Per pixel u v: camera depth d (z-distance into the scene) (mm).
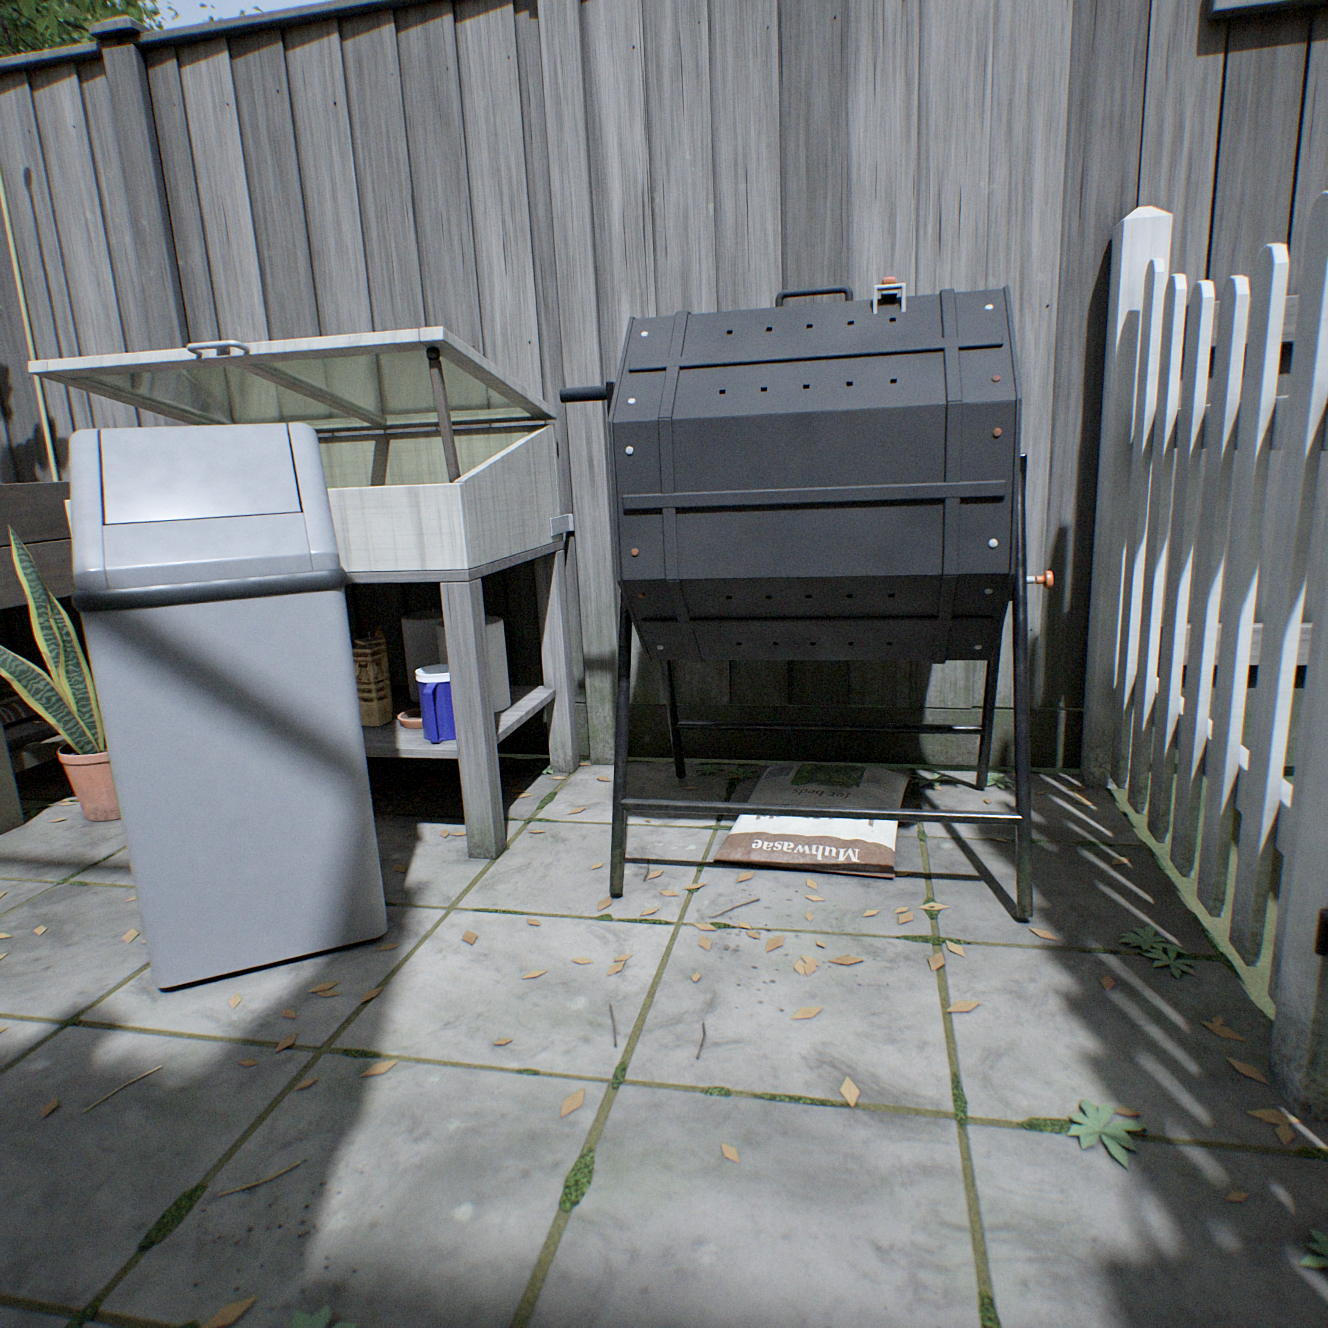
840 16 1866
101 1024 1330
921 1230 913
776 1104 1098
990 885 1609
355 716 1425
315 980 1412
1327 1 1679
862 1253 890
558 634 2208
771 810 1573
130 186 2239
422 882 1728
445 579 1693
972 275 1927
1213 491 1393
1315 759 999
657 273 2069
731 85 1944
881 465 1359
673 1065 1177
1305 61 1732
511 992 1356
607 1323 831
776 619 1525
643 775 2246
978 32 1822
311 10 2061
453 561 1681
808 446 1374
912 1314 826
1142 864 1661
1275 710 1180
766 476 1398
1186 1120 1042
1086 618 2041
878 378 1372
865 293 1985
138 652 1282
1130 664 1853
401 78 2085
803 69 1908
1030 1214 926
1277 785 1201
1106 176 1836
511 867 1773
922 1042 1198
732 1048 1205
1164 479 1640
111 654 1269
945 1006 1276
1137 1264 865
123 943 1554
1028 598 2057
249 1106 1139
